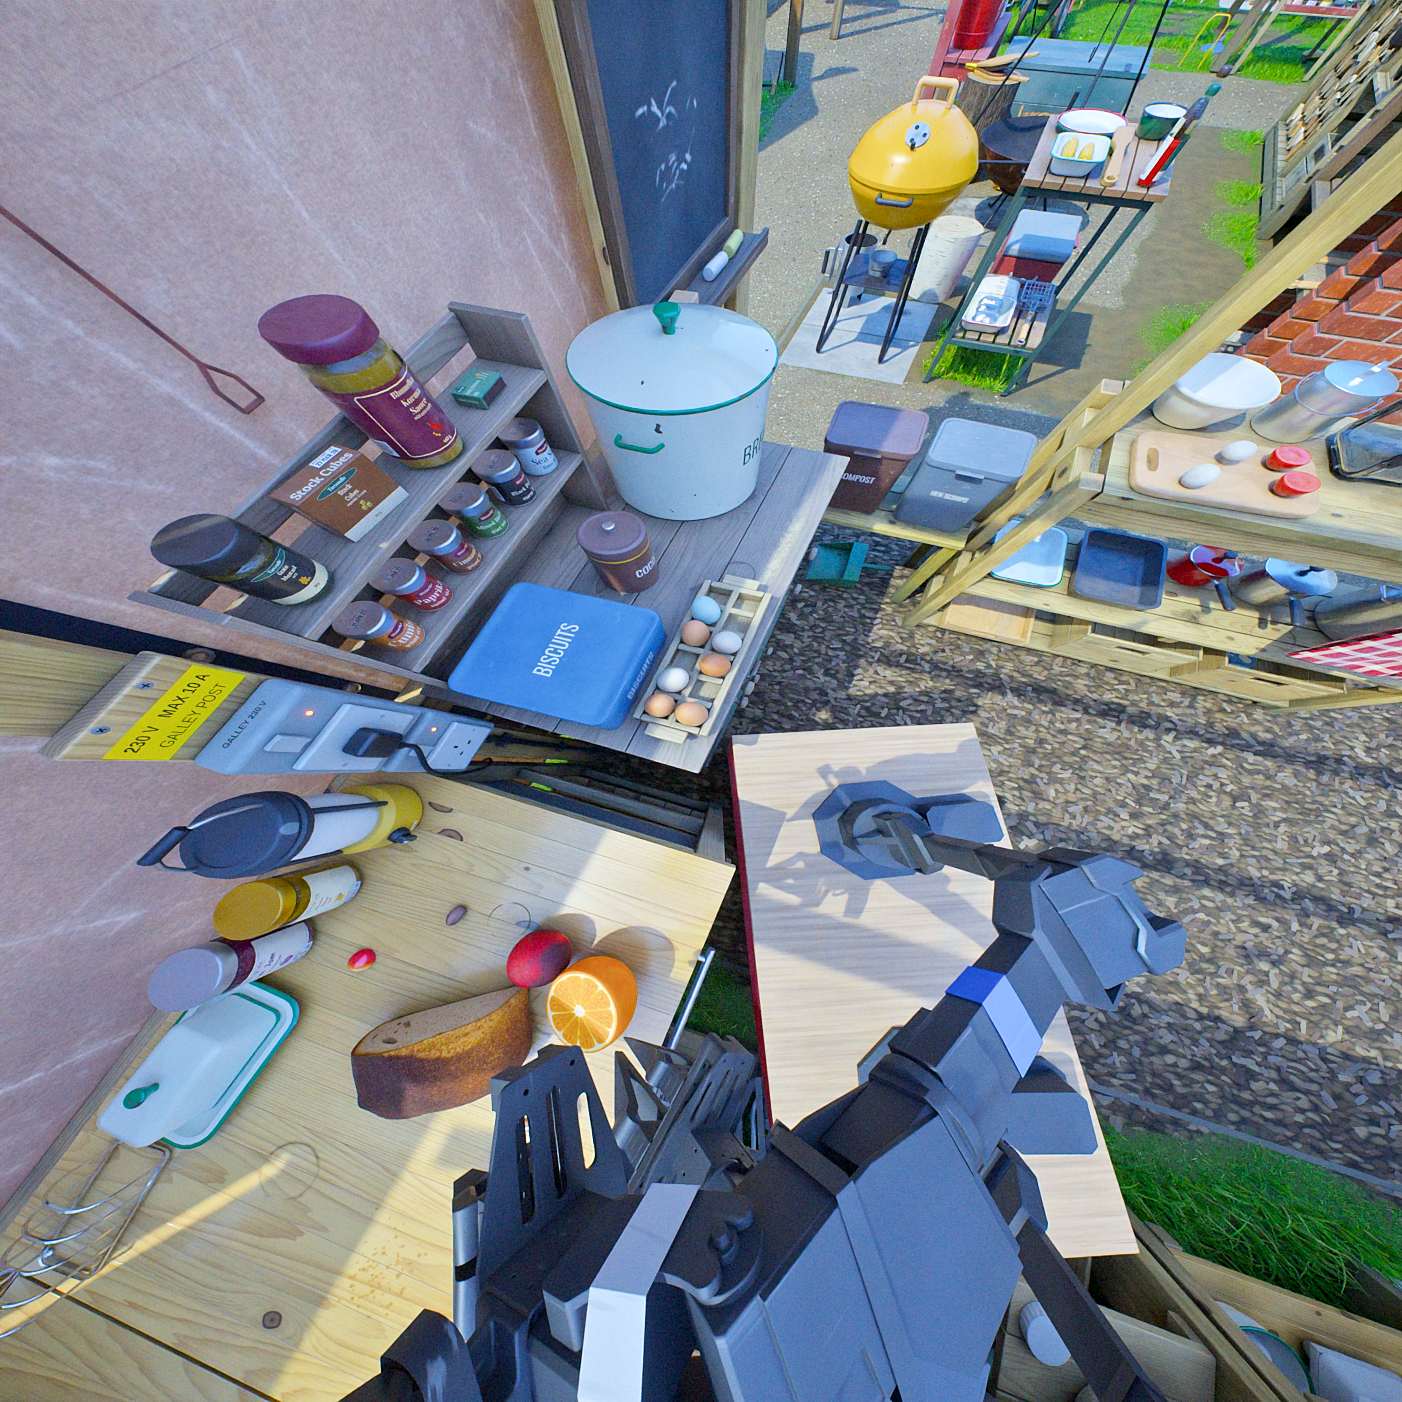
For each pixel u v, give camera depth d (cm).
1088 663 153.3
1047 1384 68.9
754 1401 10.7
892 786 73.1
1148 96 314.1
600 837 55.0
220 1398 38.6
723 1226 13.4
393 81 36.9
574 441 57.5
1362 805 138.3
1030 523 95.1
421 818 56.1
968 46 243.6
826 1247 12.8
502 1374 12.9
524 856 54.3
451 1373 12.1
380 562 39.0
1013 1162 45.2
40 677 25.0
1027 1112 54.4
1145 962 27.5
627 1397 11.0
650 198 59.8
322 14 31.8
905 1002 63.0
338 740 38.3
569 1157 18.8
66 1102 47.9
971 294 170.5
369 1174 43.8
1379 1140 109.6
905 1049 19.4
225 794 49.5
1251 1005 119.9
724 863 54.5
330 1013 48.7
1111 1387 31.0
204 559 28.9
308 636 35.9
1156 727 148.1
